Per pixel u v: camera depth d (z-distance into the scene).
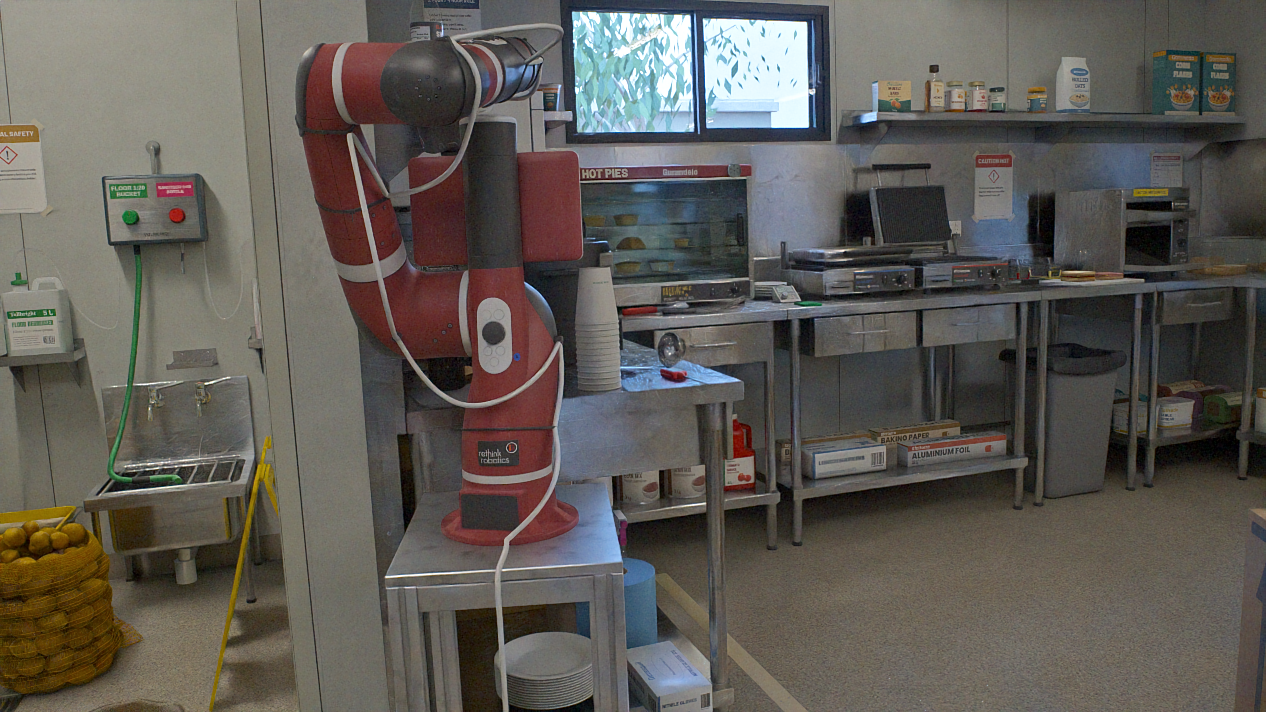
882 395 4.391
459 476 1.857
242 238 3.460
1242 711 1.927
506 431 1.379
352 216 1.302
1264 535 1.837
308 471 1.602
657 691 1.926
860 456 3.697
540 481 1.410
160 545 3.123
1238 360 4.729
